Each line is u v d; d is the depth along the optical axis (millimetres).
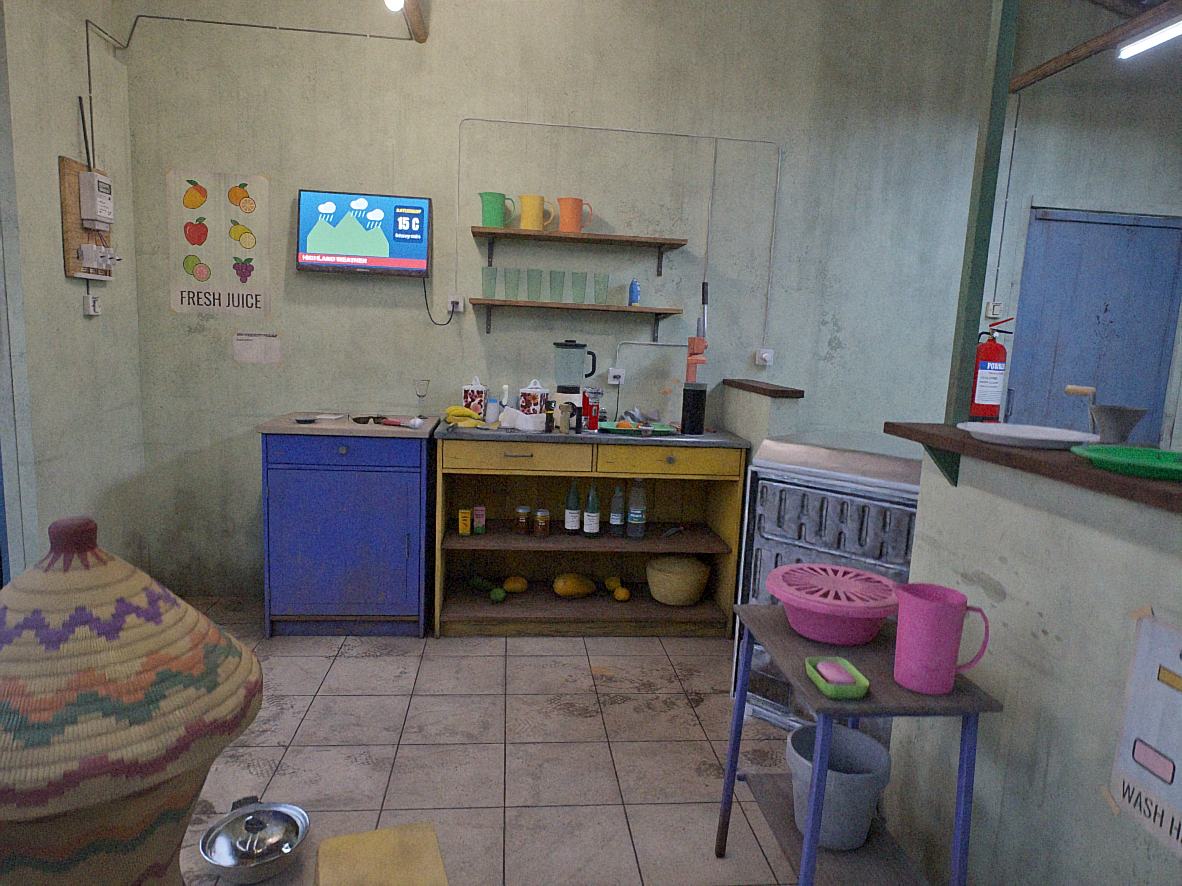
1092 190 3717
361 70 3286
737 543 3276
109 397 3127
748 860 1927
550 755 2362
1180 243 3844
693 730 2554
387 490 3078
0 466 2679
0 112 2460
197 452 3463
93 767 1068
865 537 2329
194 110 3242
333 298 3421
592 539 3344
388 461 3059
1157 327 3909
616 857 1915
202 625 1335
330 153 3325
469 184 3407
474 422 3213
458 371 3530
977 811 1653
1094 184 3713
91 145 2939
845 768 1745
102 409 3076
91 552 1240
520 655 3079
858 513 2330
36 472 2654
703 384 3420
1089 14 3581
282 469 3025
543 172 3432
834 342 3699
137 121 3225
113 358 3150
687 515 3728
